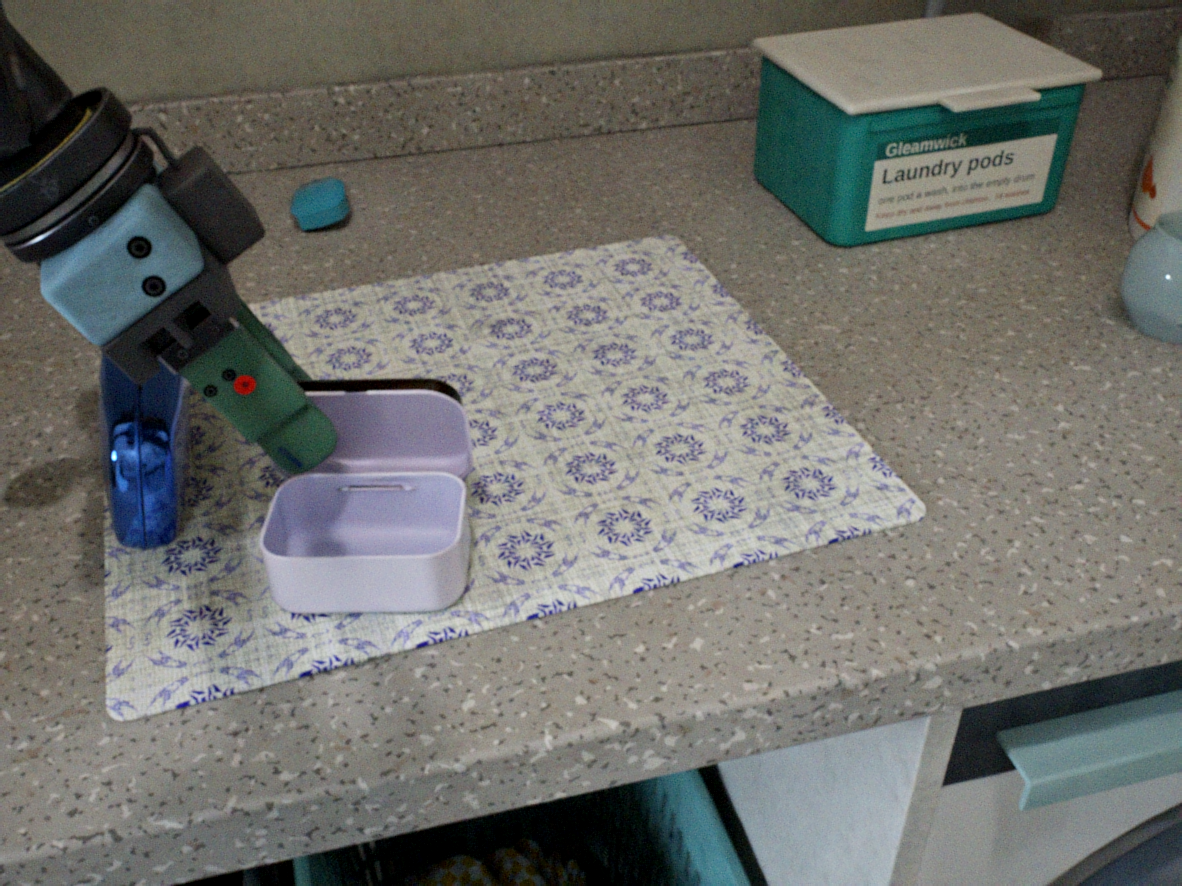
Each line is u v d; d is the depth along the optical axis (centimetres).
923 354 67.4
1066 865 73.0
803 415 62.0
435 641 48.9
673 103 95.4
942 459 59.2
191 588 51.6
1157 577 51.9
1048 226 80.9
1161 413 62.3
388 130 90.6
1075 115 78.0
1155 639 51.1
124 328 41.3
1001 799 66.4
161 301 41.3
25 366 67.2
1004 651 48.8
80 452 60.3
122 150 41.2
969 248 78.3
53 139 40.0
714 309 71.3
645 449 59.7
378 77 89.8
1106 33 101.9
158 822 42.0
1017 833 69.1
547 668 47.8
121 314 40.9
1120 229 80.4
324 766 43.9
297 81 88.4
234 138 87.9
